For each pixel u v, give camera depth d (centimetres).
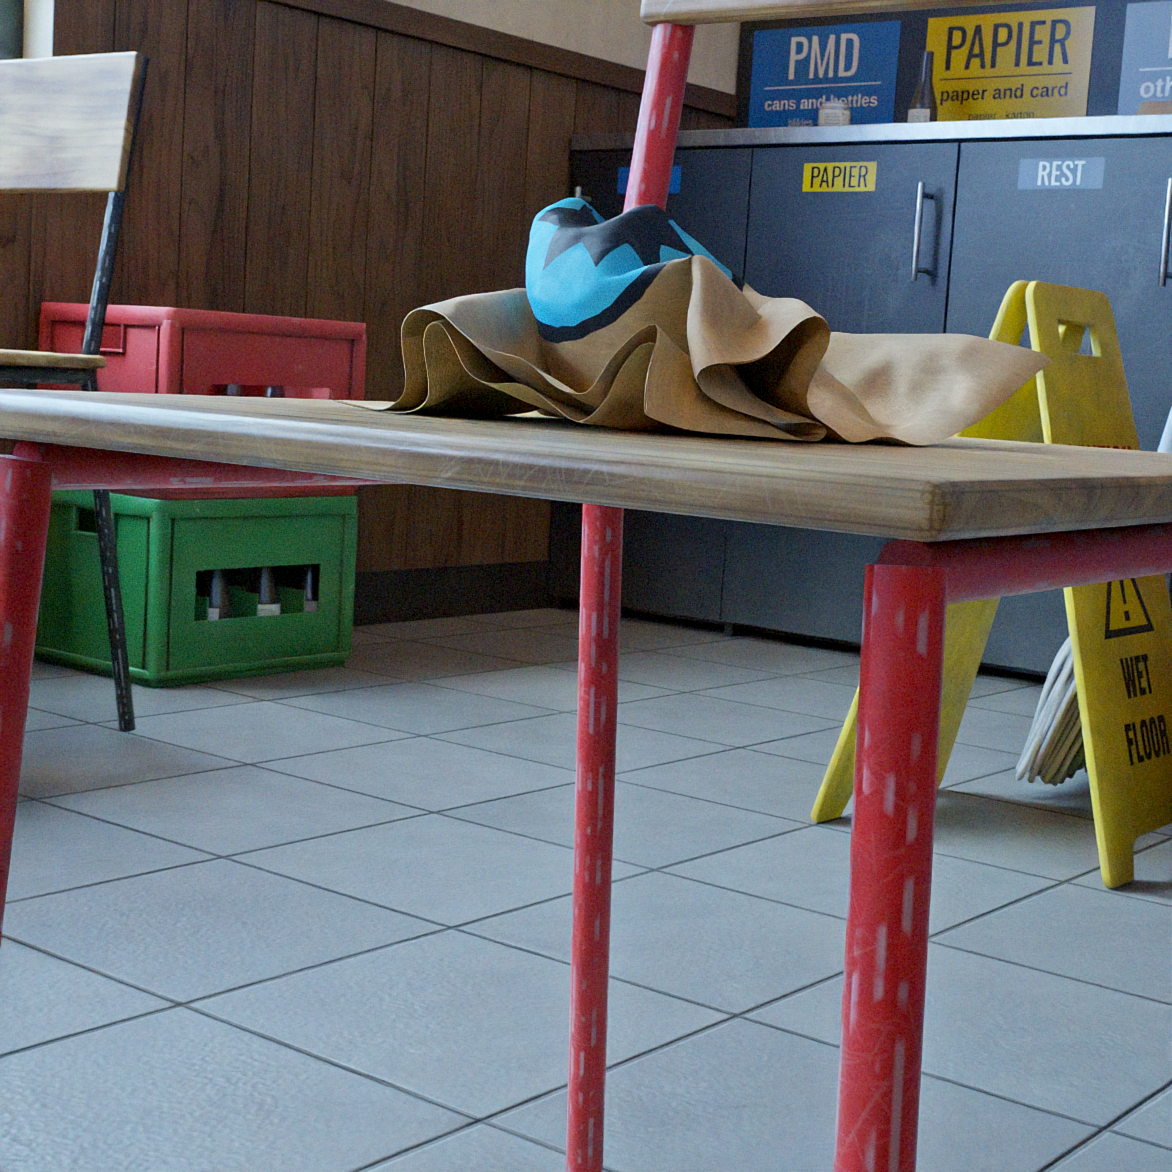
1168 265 305.0
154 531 269.2
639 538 373.2
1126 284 309.4
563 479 49.7
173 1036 135.9
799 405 64.4
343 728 251.5
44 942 155.2
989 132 321.9
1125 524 53.6
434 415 69.2
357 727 252.8
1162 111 343.7
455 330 64.9
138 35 294.6
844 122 390.2
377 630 343.3
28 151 237.3
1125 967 166.5
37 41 284.8
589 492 49.3
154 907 166.7
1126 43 364.0
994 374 69.6
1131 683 203.0
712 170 358.3
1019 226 320.5
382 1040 137.7
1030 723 287.8
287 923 164.4
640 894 180.3
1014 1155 123.9
